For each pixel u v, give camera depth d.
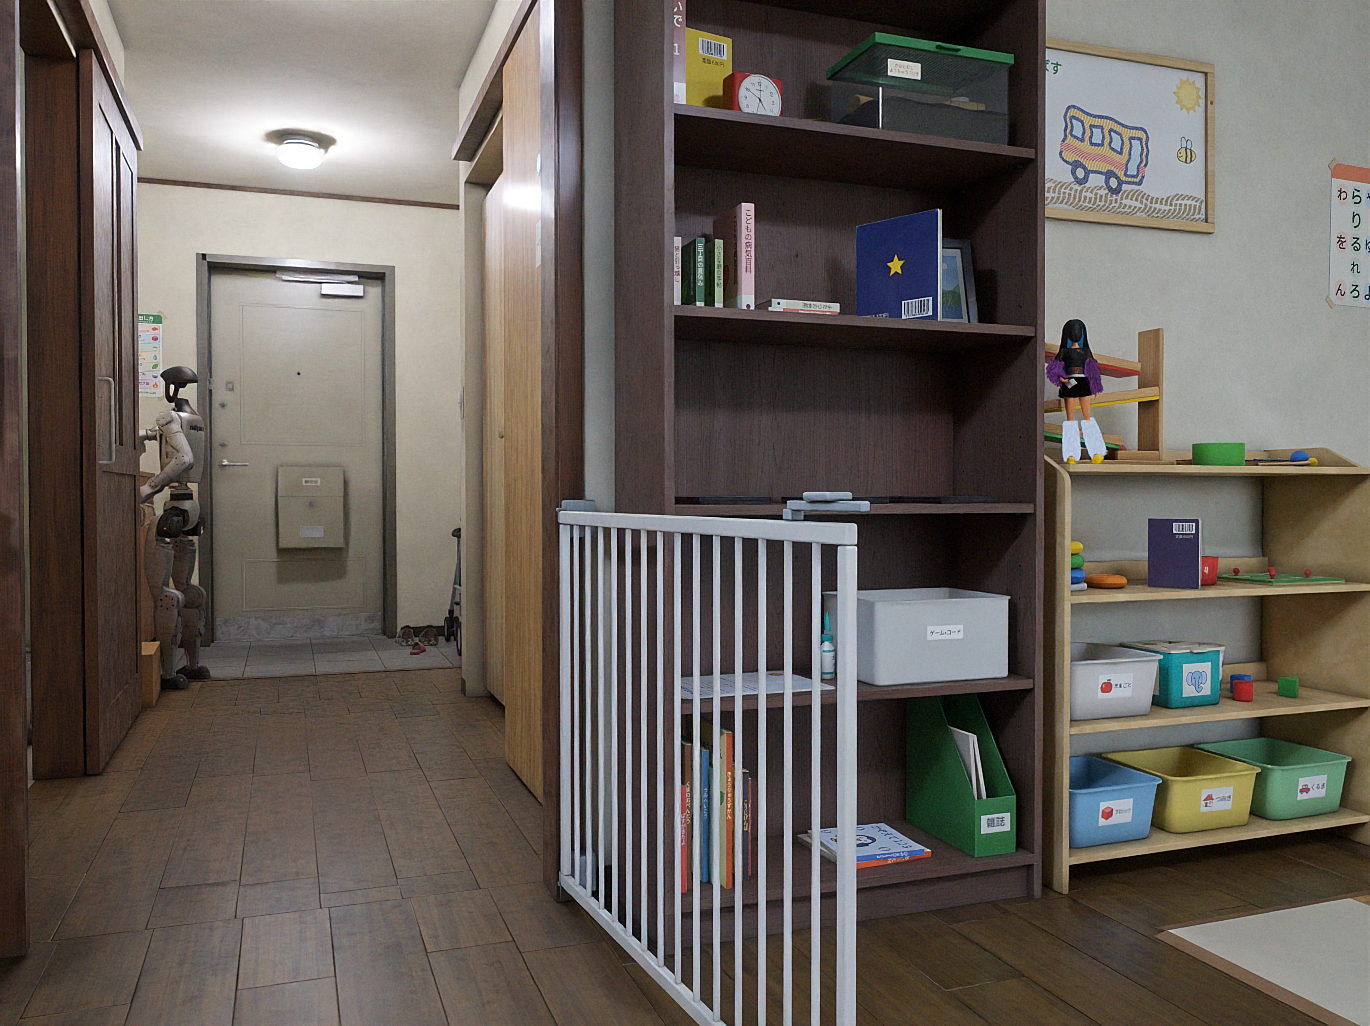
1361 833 2.460
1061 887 2.154
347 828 2.584
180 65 4.080
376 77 4.205
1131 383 2.567
